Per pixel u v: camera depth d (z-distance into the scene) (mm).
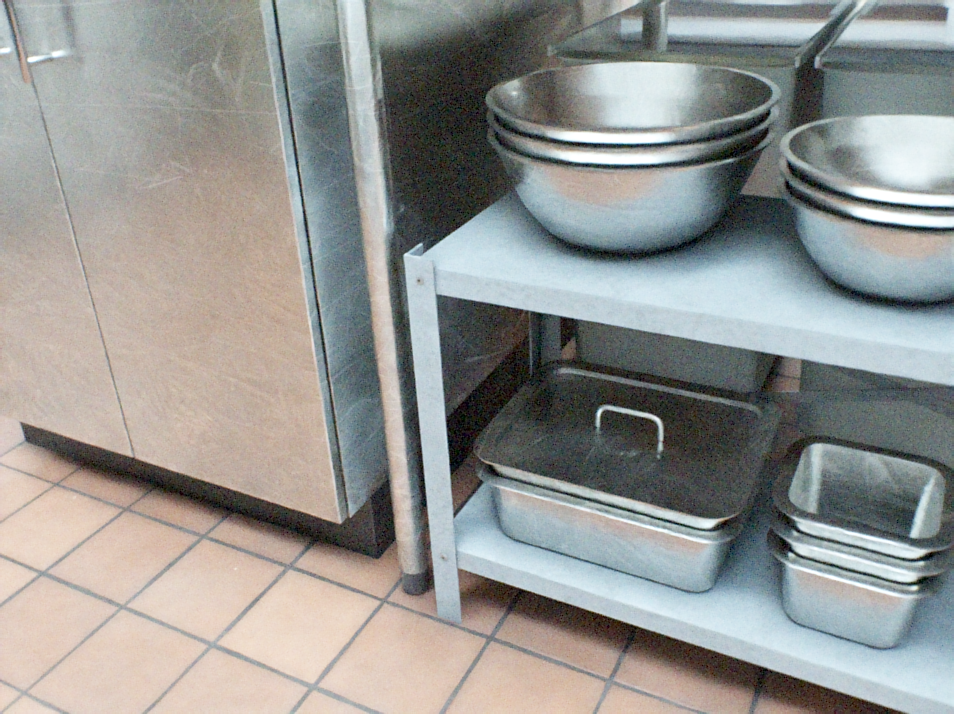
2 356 1409
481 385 1517
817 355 805
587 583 1071
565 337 1833
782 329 810
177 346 1197
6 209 1241
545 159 878
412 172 1203
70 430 1410
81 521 1422
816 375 1284
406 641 1169
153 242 1130
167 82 1004
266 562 1315
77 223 1184
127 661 1164
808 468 1022
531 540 1124
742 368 1340
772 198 1093
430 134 1227
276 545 1347
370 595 1245
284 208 1005
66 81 1078
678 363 1377
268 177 996
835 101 1109
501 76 1382
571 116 1072
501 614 1201
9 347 1389
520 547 1132
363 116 937
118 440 1360
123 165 1095
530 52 1457
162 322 1190
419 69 1175
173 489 1475
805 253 943
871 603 929
